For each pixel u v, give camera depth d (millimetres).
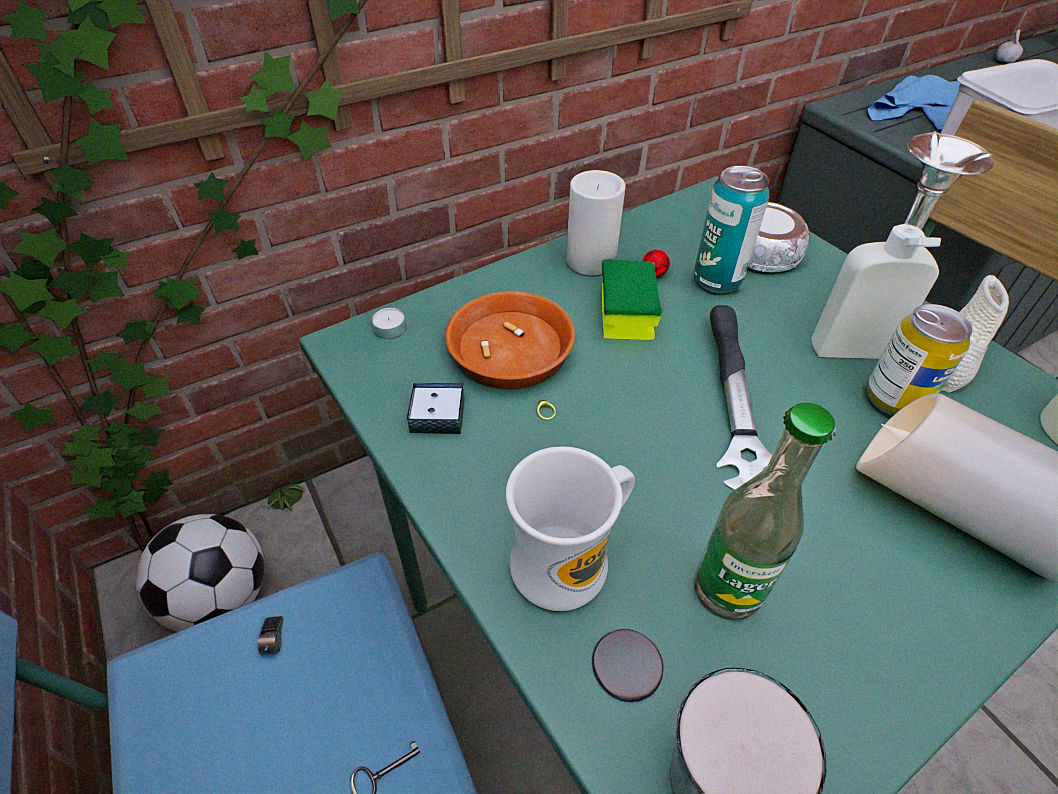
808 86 1520
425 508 632
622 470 550
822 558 599
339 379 747
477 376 724
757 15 1309
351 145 1067
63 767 954
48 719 972
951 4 1583
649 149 1399
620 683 518
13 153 832
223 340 1182
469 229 1298
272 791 694
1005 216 1092
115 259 964
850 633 552
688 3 1210
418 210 1210
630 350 782
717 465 663
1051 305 1652
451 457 673
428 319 817
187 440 1283
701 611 564
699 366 765
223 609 1183
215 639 803
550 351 769
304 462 1479
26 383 1049
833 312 735
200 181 986
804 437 403
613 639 542
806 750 401
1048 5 1789
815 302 845
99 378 1108
